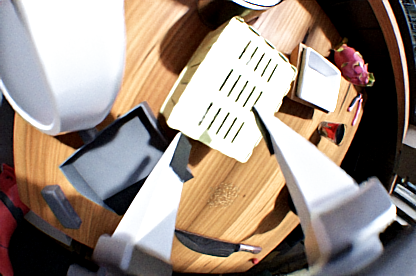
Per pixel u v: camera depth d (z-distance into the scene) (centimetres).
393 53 15.8
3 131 17.2
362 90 32.5
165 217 5.6
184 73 17.9
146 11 16.3
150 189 5.9
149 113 18.0
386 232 289.6
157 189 5.9
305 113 27.9
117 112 19.4
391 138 43.1
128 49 17.4
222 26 13.2
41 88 5.2
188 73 15.1
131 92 19.2
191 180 25.3
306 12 21.8
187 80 13.4
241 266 40.9
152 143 21.6
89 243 23.8
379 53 22.2
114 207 22.6
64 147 18.0
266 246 39.9
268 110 14.8
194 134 13.6
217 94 13.1
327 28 24.1
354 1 16.1
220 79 12.8
